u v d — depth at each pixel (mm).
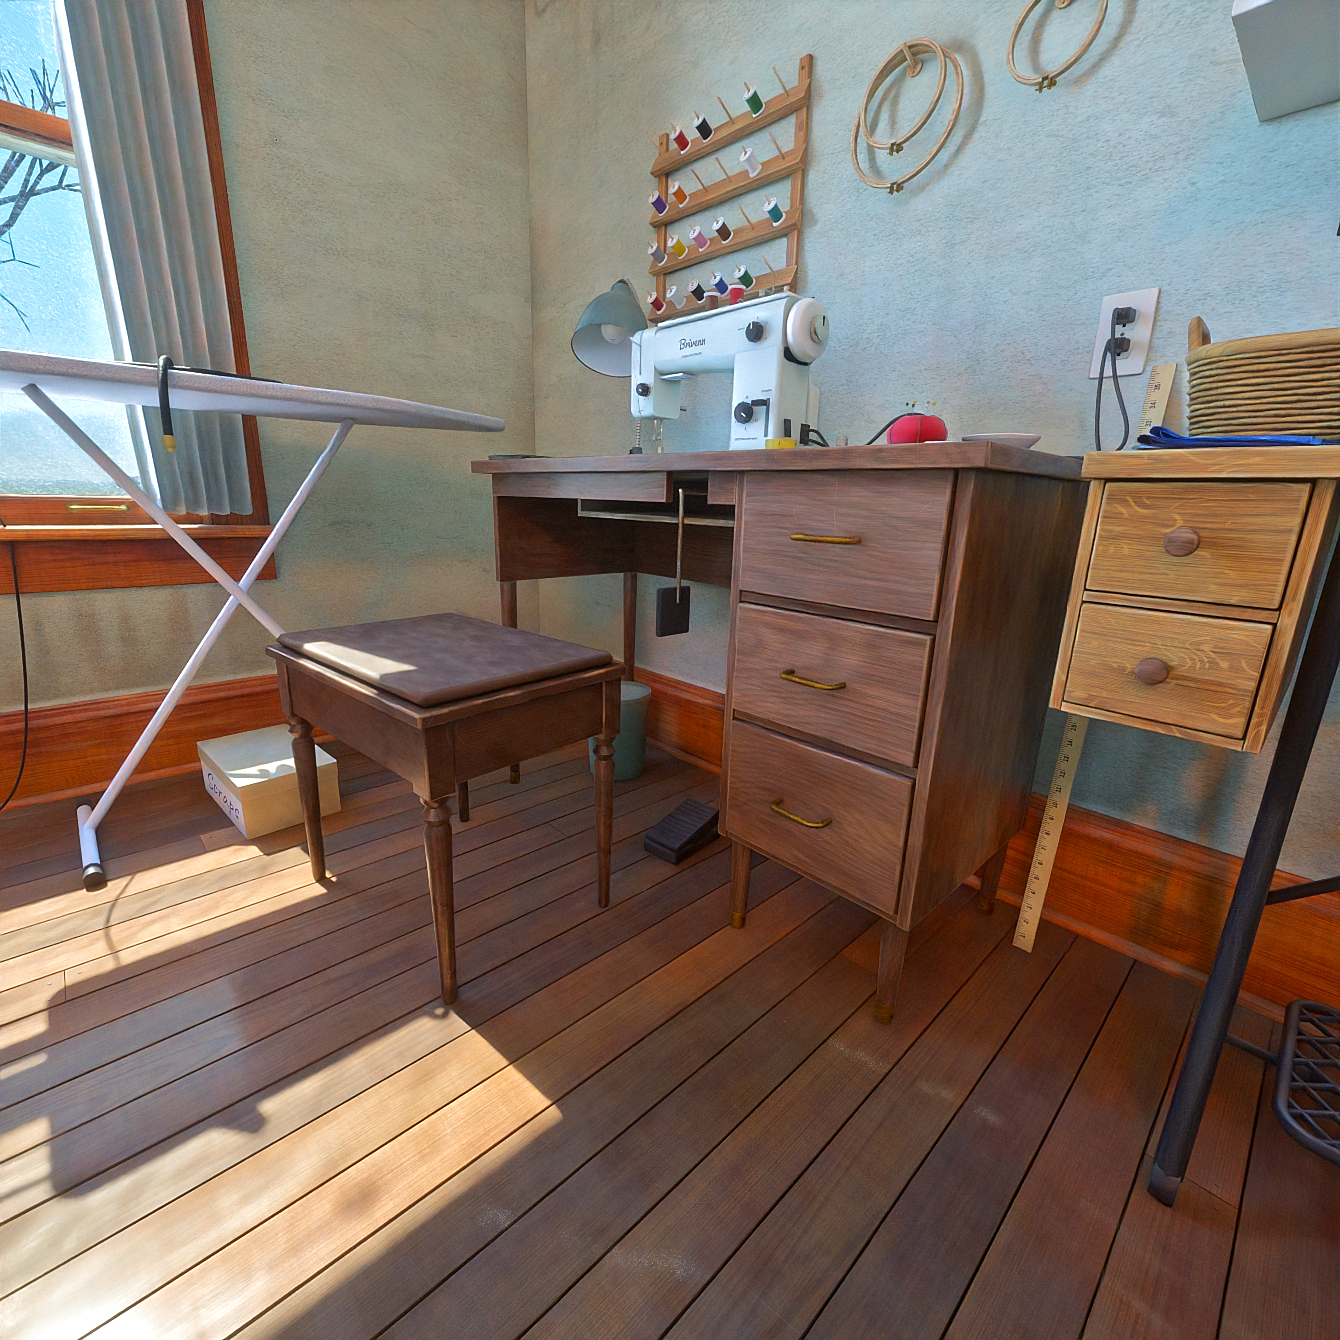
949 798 817
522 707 887
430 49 1664
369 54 1576
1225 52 827
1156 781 1004
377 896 1132
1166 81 871
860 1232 634
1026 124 994
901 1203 661
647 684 1838
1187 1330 565
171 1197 646
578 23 1658
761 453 831
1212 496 556
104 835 1299
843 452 746
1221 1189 684
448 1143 708
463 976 951
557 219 1841
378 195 1651
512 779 1580
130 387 1075
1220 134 842
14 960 956
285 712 1083
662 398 1248
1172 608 593
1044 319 1016
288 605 1702
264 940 1014
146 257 1346
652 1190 666
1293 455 507
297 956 981
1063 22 941
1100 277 957
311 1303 565
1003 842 1027
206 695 1602
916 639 740
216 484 1505
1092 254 959
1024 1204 664
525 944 1023
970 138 1052
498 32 1768
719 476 924
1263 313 839
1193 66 850
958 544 695
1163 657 599
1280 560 531
